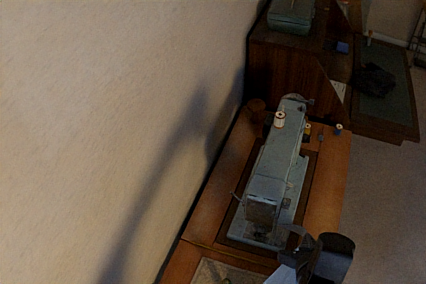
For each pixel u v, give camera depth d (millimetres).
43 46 341
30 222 383
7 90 307
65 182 444
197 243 952
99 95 477
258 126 1267
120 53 499
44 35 337
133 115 589
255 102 1212
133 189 656
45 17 329
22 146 349
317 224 973
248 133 1245
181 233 1037
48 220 420
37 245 403
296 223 981
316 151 1169
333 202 1021
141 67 572
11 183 340
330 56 1588
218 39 923
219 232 979
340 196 1034
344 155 1149
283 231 938
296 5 1193
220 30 920
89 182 503
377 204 1834
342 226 1762
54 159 411
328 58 1575
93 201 525
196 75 833
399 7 2766
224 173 1127
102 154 522
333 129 1238
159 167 755
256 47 1201
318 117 1324
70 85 408
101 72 466
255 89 1348
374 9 2917
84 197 497
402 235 1670
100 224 560
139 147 640
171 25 634
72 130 435
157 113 679
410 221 1724
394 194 1869
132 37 518
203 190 1086
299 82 1240
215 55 933
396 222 1734
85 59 423
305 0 1228
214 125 1095
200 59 831
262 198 754
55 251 445
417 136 1198
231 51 1075
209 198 1063
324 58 1576
